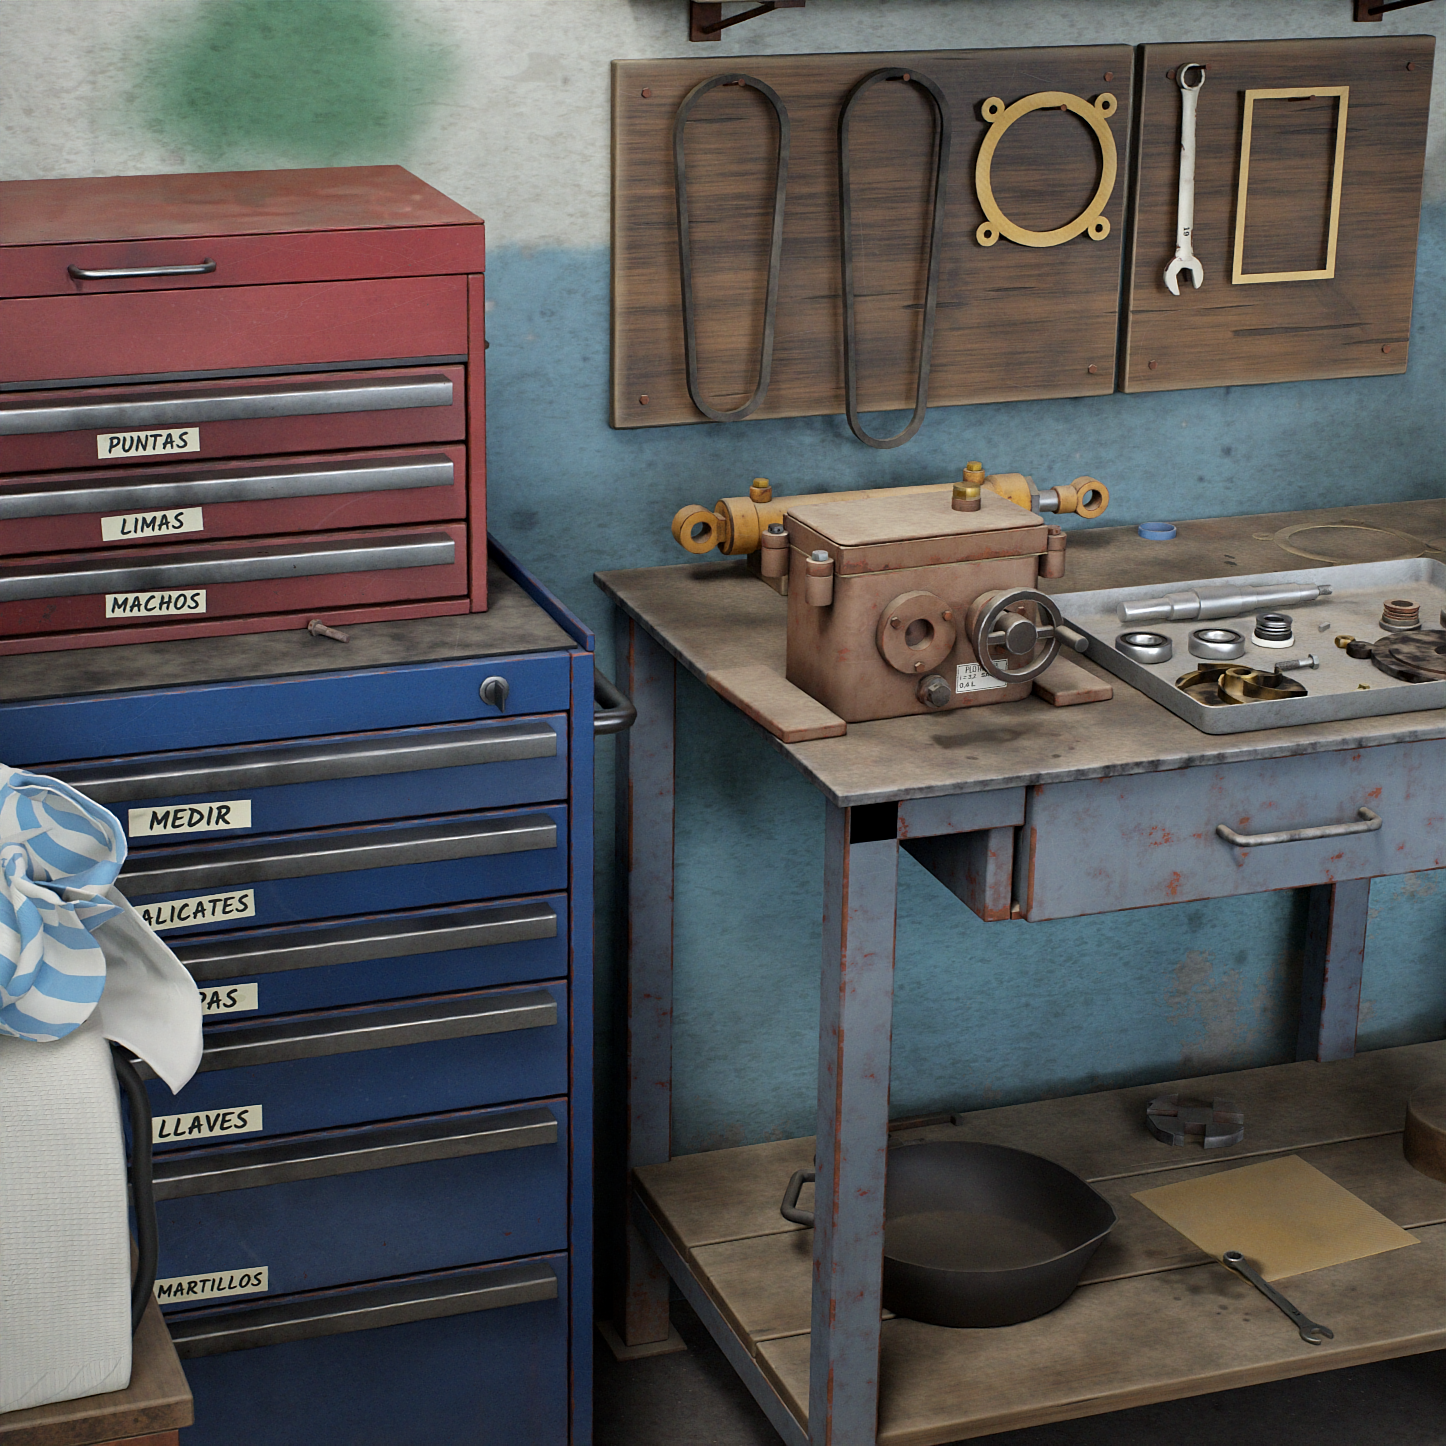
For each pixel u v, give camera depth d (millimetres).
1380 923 3649
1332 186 3292
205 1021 2652
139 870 2560
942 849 2757
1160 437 3342
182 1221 2704
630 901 3200
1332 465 3427
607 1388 3306
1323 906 3521
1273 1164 3329
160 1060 1865
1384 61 3265
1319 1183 3290
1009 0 3124
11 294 2521
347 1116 2726
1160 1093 3488
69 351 2553
